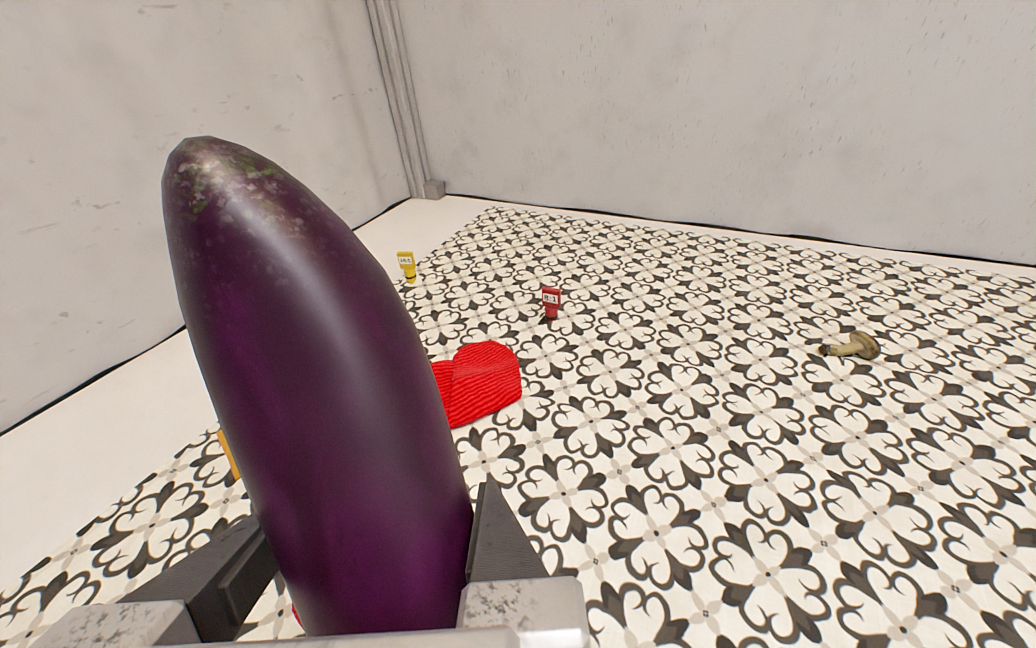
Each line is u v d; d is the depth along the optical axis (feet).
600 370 1.569
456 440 1.340
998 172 1.885
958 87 1.765
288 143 2.261
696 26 2.012
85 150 1.519
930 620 0.896
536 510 1.133
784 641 0.879
